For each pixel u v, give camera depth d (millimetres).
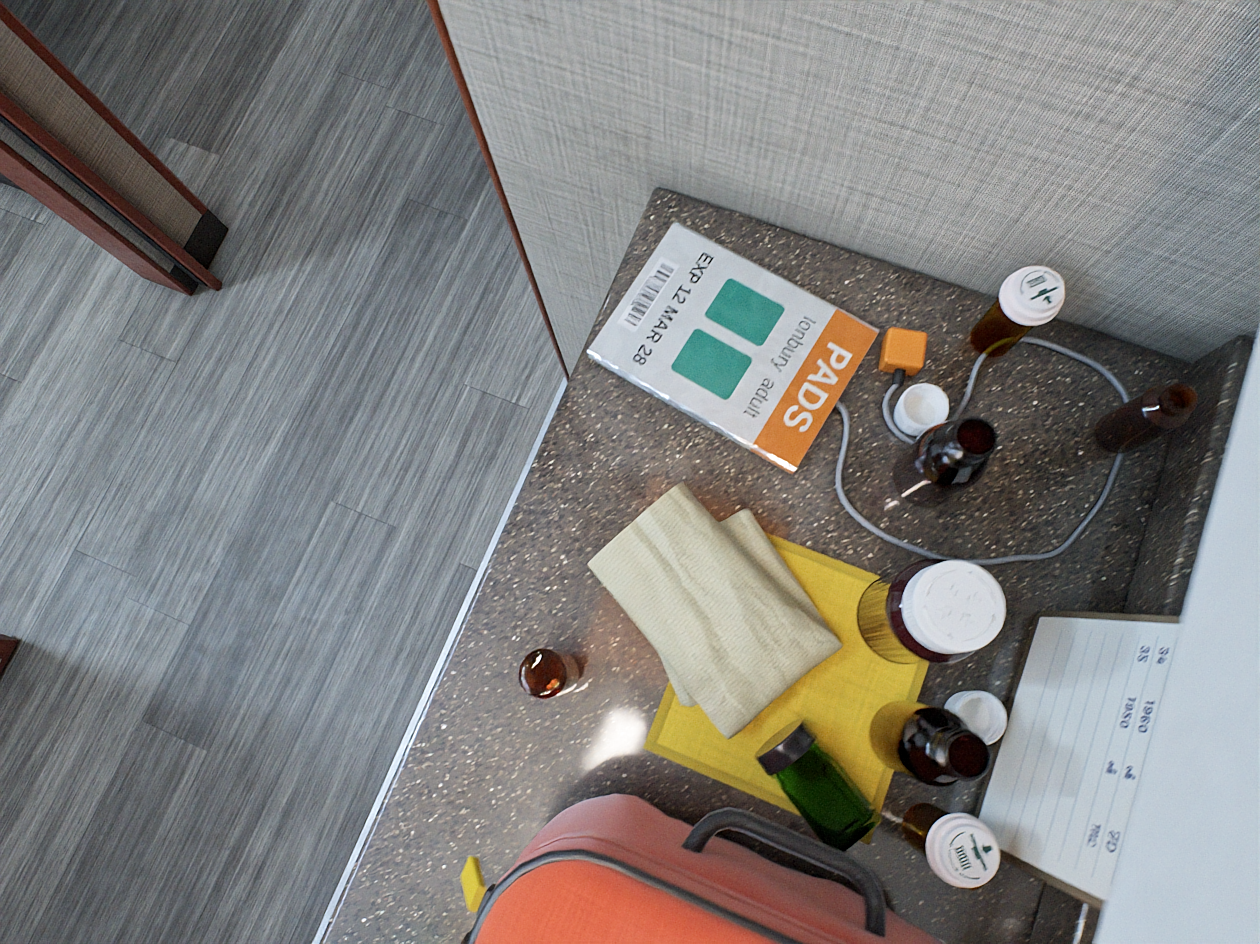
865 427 573
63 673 1559
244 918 1443
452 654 553
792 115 499
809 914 371
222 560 1592
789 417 565
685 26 465
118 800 1500
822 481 566
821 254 604
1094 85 398
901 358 562
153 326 1713
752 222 613
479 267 1703
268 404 1660
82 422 1673
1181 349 567
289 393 1662
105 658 1561
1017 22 382
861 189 540
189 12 1888
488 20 526
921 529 555
